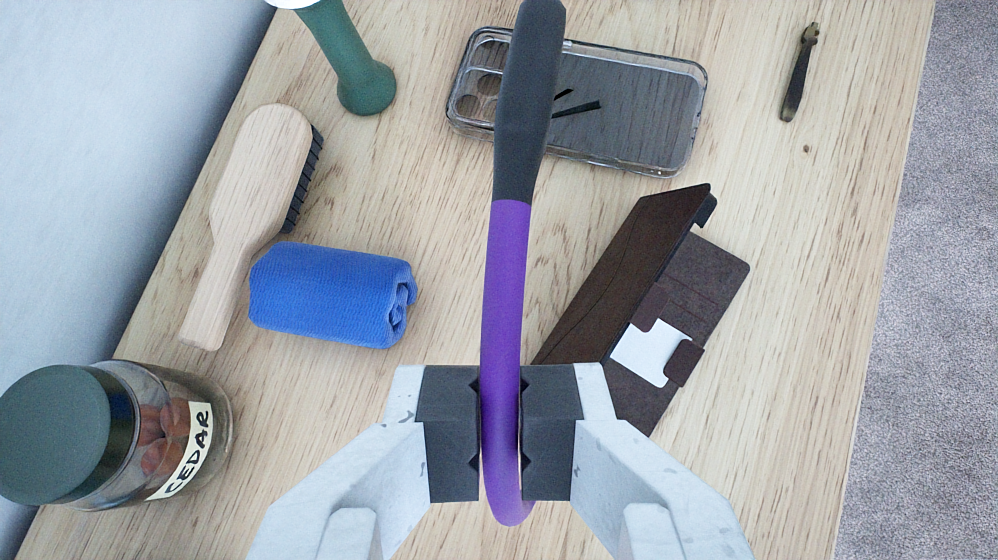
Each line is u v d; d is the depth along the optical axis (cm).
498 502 10.9
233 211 36.6
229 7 42.3
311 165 40.0
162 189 41.0
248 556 6.5
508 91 9.5
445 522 33.7
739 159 37.6
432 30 42.6
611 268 33.3
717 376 34.3
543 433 8.9
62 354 37.0
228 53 43.4
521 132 9.2
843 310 34.6
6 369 33.8
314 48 43.3
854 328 34.2
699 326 34.6
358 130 41.1
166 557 34.9
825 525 31.8
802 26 39.6
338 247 38.9
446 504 34.0
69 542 35.8
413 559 33.4
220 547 34.7
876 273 34.9
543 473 9.3
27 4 29.6
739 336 34.8
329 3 32.2
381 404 35.9
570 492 9.5
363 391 36.2
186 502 35.6
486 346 9.2
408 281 35.5
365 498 7.8
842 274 35.1
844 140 37.2
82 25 32.5
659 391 34.0
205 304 35.2
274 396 36.8
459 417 8.8
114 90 35.4
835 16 39.5
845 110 37.8
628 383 34.3
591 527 9.1
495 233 9.1
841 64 38.6
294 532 6.8
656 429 33.9
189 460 32.1
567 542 32.8
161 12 37.1
